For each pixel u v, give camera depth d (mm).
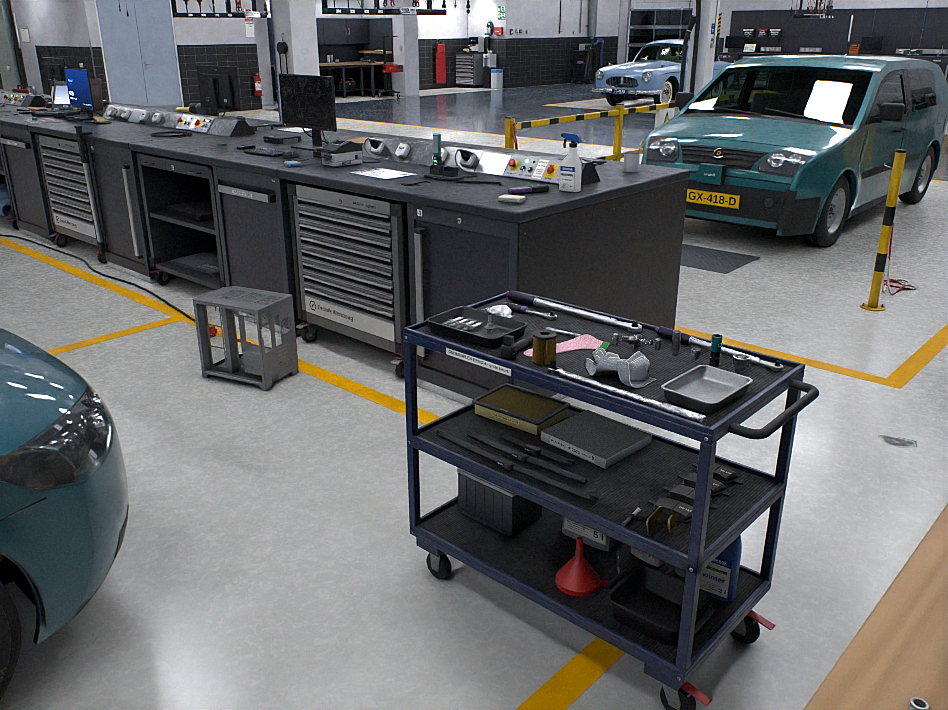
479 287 3787
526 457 2434
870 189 7341
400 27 21278
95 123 6783
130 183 5822
